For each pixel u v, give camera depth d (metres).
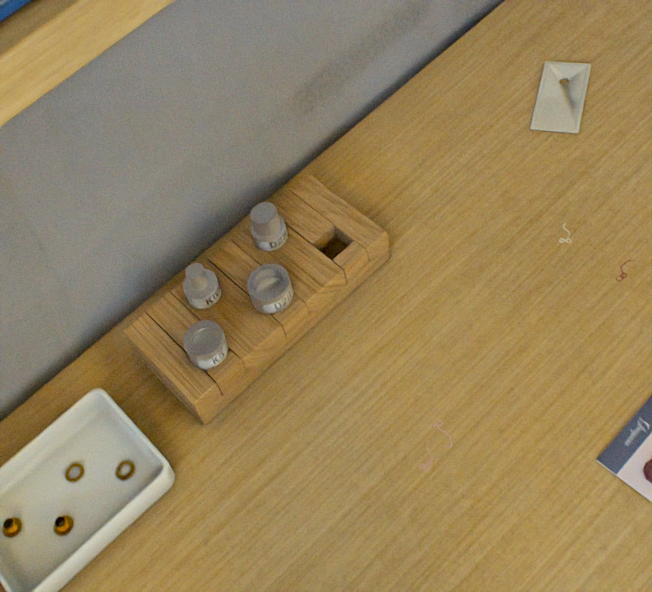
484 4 0.828
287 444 0.617
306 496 0.594
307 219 0.684
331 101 0.757
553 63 0.764
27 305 0.651
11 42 0.323
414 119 0.759
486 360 0.625
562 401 0.599
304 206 0.691
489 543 0.557
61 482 0.627
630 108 0.725
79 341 0.701
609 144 0.709
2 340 0.651
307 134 0.757
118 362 0.677
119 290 0.702
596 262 0.653
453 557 0.556
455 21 0.812
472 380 0.619
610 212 0.674
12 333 0.654
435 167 0.727
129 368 0.673
